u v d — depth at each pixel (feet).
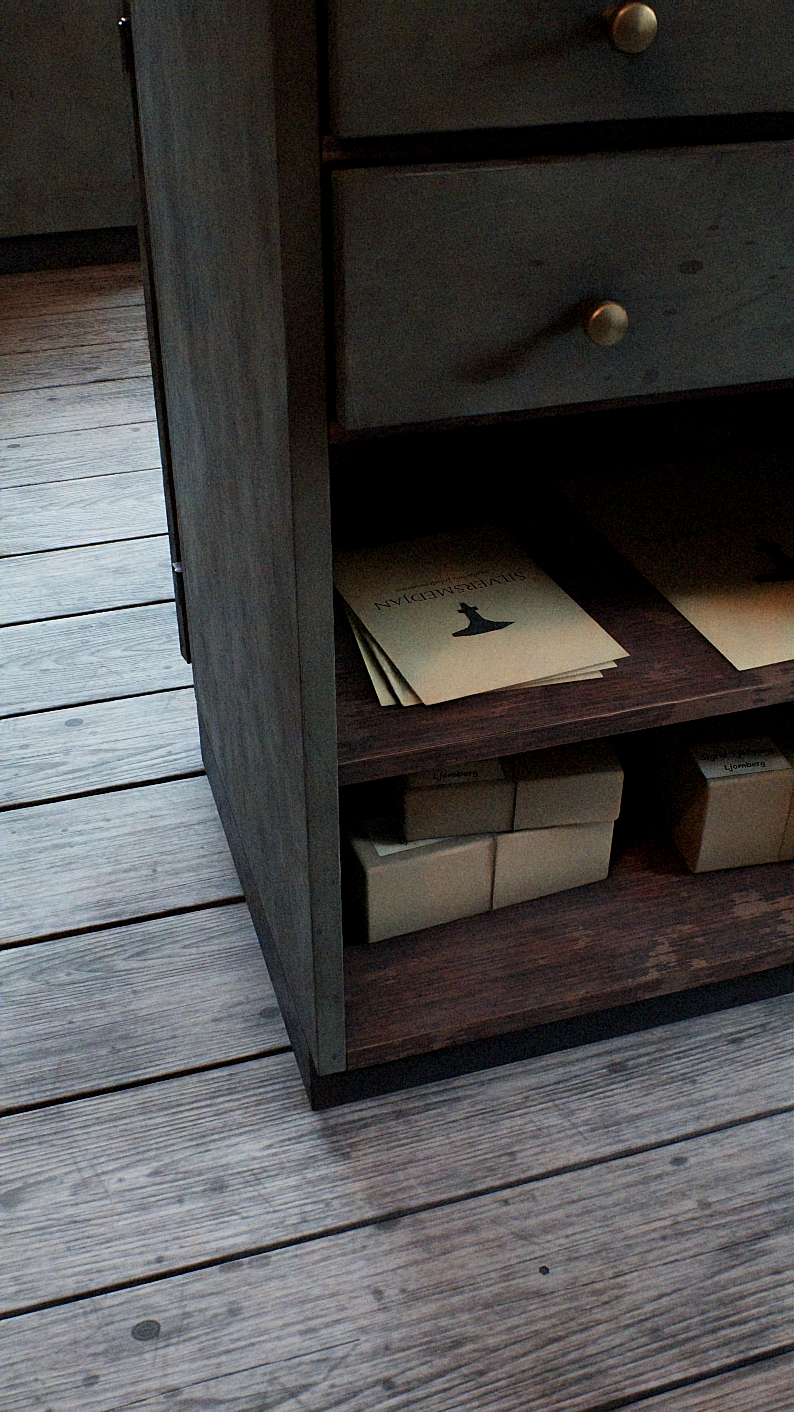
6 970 3.966
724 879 3.810
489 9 1.989
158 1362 3.000
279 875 3.386
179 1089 3.618
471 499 3.905
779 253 2.360
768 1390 2.945
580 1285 3.157
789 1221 3.294
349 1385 2.960
